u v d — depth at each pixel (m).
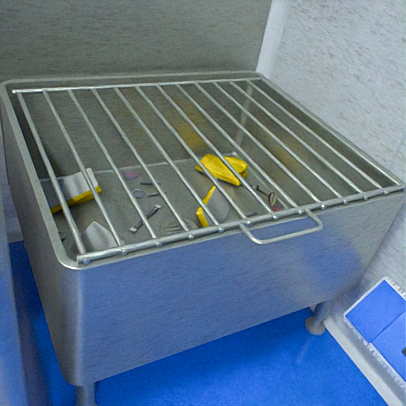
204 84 1.107
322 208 0.706
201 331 0.750
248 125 1.220
